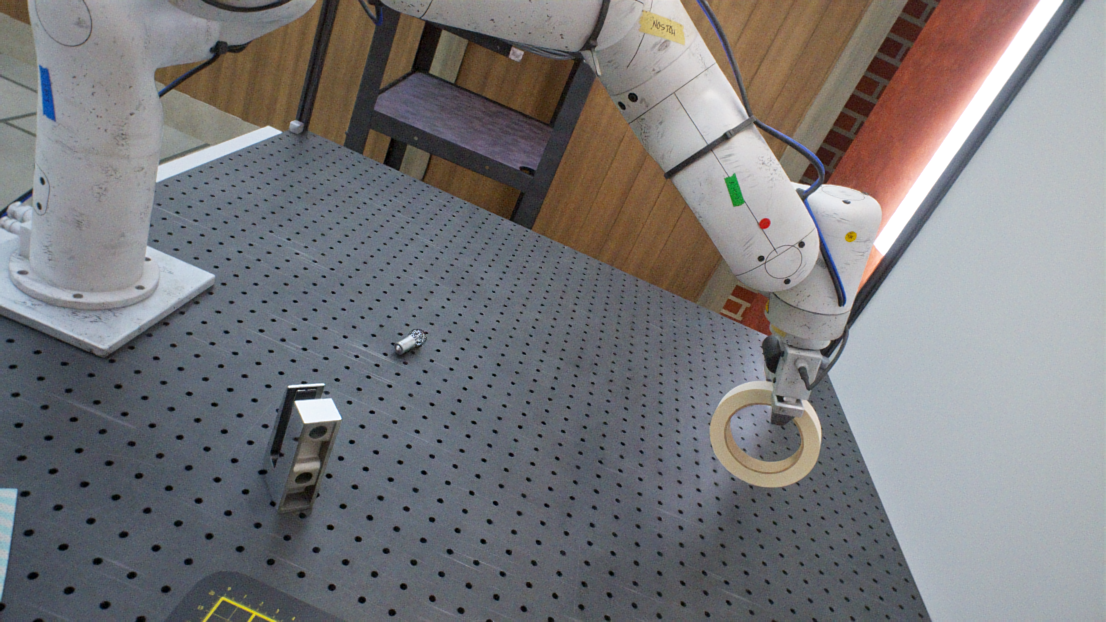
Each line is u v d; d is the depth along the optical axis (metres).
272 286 0.819
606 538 0.685
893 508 0.924
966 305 0.959
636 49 0.507
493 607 0.566
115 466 0.539
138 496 0.525
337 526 0.573
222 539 0.523
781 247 0.539
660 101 0.527
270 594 0.499
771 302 0.659
